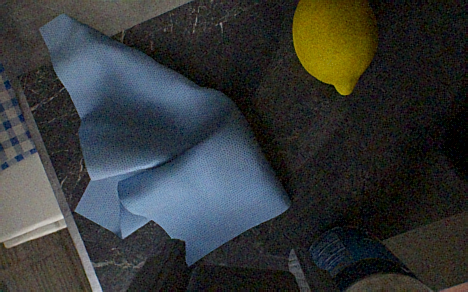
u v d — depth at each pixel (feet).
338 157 1.144
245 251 1.180
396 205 1.133
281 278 0.312
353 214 1.146
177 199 1.126
